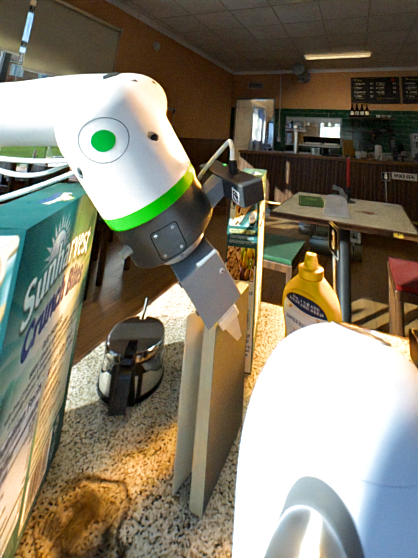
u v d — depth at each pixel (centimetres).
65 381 33.1
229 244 49.4
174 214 28.1
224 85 695.2
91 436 34.6
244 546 14.5
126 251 27.9
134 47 410.6
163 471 31.4
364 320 180.4
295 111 670.6
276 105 690.6
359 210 162.4
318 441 14.3
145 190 26.7
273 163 431.1
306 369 17.3
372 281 233.0
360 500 12.7
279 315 60.7
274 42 502.5
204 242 31.6
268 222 381.4
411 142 556.9
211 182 35.6
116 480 30.3
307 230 289.5
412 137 546.9
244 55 592.8
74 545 25.4
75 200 29.9
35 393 25.1
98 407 38.2
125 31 395.0
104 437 34.5
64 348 31.5
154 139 27.9
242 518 15.1
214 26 446.2
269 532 13.5
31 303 22.5
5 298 19.6
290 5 361.6
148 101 29.0
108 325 161.7
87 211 34.5
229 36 486.5
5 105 35.1
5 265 19.9
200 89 585.6
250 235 49.3
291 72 693.7
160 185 27.4
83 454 32.6
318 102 656.7
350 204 177.2
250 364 45.1
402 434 14.3
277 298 199.7
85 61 330.7
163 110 32.7
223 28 452.2
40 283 23.7
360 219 142.9
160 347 43.0
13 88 36.6
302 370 17.3
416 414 15.2
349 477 13.2
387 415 14.8
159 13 410.3
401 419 14.8
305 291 43.4
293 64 639.4
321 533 11.7
